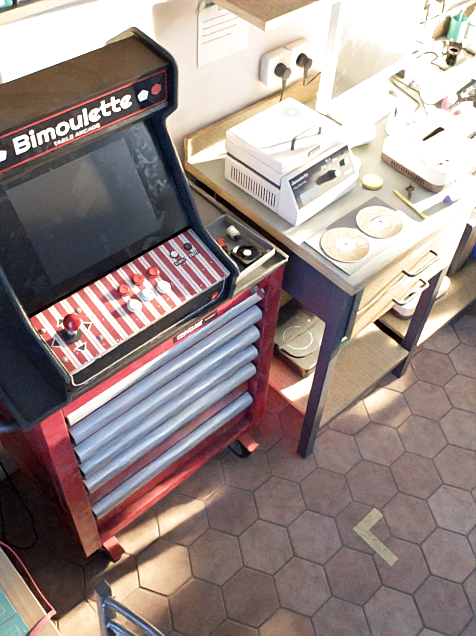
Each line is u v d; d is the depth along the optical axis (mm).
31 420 1275
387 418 2367
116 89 1162
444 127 1848
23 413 1288
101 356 1295
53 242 1272
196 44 1623
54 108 1099
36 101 1106
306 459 2249
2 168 1101
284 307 2386
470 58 2238
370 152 1873
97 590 959
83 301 1315
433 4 2109
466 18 2284
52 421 1325
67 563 1992
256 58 1800
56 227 1271
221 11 1610
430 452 2287
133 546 2033
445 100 1974
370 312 1756
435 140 1807
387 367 2300
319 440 2298
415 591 1985
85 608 1912
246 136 1635
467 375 2505
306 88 1979
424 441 2314
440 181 1736
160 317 1342
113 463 1657
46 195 1251
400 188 1775
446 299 2518
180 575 1983
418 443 2307
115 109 1191
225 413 1946
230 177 1740
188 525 2083
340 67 1783
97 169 1303
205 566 2003
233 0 1379
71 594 1935
